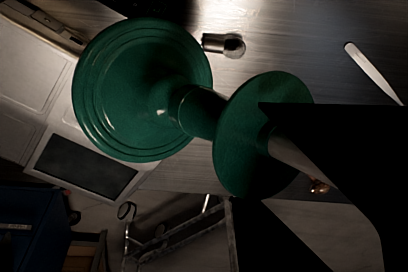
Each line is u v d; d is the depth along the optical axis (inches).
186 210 71.64
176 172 17.42
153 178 17.75
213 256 84.95
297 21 11.94
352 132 1.99
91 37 12.38
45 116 12.29
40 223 52.41
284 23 12.00
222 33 12.26
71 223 68.76
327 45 12.57
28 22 10.69
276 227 4.10
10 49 10.80
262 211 4.30
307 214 72.51
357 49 12.54
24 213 53.62
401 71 13.31
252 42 12.49
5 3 10.64
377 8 11.62
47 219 53.32
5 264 3.90
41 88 11.66
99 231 77.27
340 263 87.22
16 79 11.39
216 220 74.15
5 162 16.94
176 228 57.80
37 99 11.88
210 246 81.65
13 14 10.49
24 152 13.44
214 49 11.96
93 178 14.42
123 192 14.90
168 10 10.10
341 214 72.47
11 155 13.54
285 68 13.24
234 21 11.95
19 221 52.28
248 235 3.90
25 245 49.00
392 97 13.47
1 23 10.33
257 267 3.54
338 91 13.97
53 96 11.87
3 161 16.89
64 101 12.01
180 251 83.31
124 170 14.25
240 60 13.00
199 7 11.62
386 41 12.45
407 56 12.87
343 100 14.28
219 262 87.05
